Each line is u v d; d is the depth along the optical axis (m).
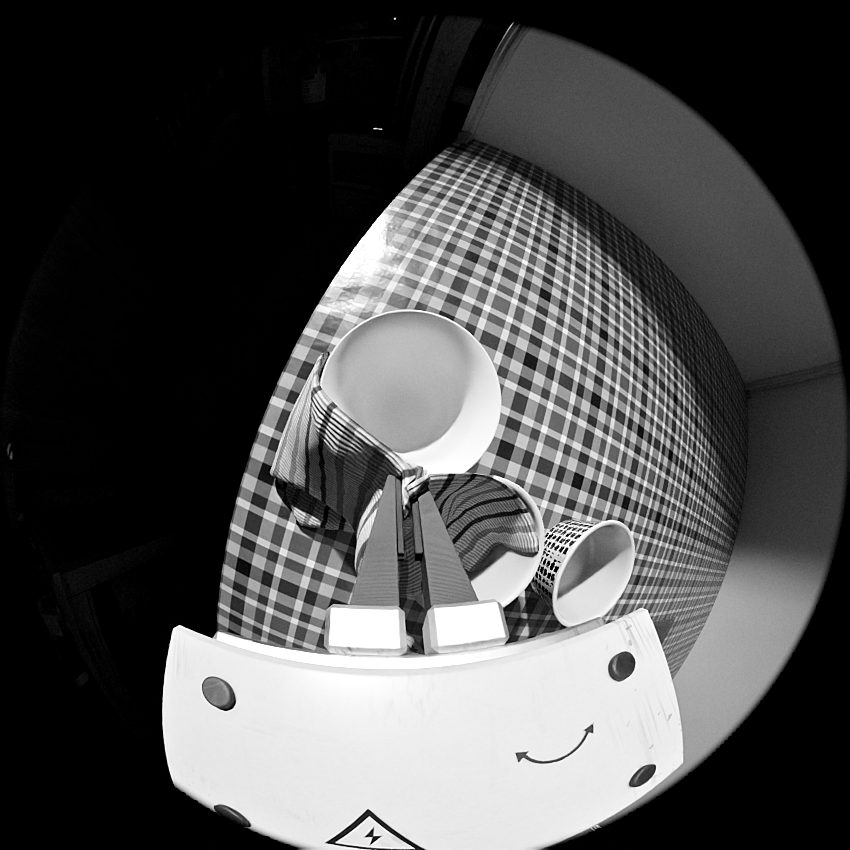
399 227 0.201
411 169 0.624
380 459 0.098
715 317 0.295
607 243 0.254
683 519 0.246
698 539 0.257
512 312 0.212
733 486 0.299
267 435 0.173
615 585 0.160
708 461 0.268
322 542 0.175
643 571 0.227
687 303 0.293
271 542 0.168
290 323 1.057
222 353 0.992
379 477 0.105
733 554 0.295
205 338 0.976
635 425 0.231
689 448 0.254
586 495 0.214
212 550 0.927
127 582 0.529
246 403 1.006
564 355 0.218
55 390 0.227
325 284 1.094
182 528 0.858
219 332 0.992
